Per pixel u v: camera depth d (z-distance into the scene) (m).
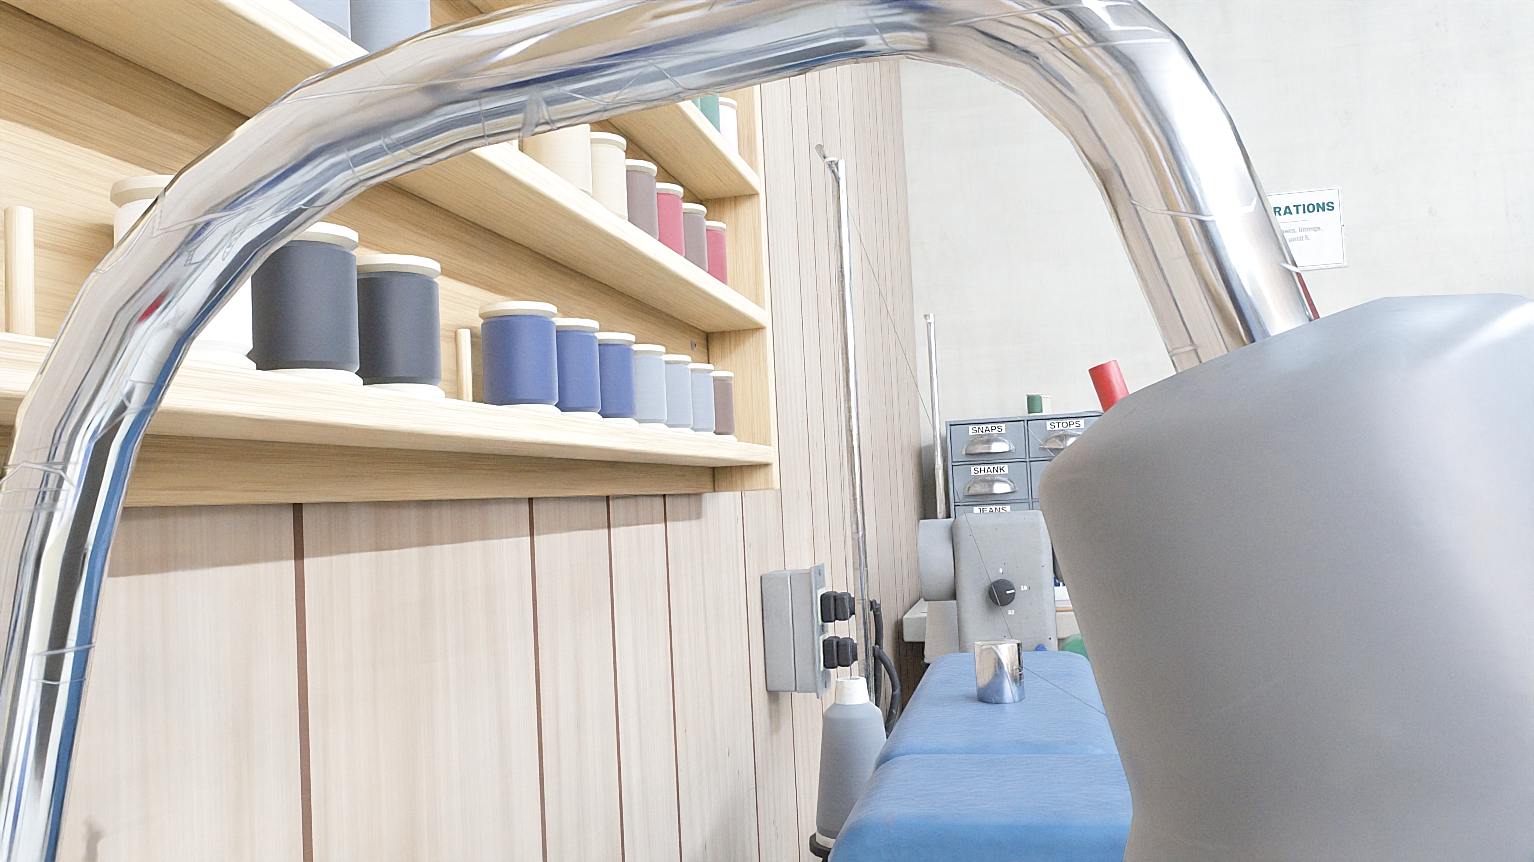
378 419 0.317
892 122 2.345
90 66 0.283
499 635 0.506
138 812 0.299
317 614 0.379
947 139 2.546
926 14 0.107
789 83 1.264
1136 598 0.092
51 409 0.125
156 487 0.296
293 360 0.309
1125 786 0.375
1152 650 0.092
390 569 0.424
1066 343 2.471
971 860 0.346
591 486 0.590
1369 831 0.080
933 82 2.558
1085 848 0.339
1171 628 0.089
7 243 0.230
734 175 0.766
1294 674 0.083
